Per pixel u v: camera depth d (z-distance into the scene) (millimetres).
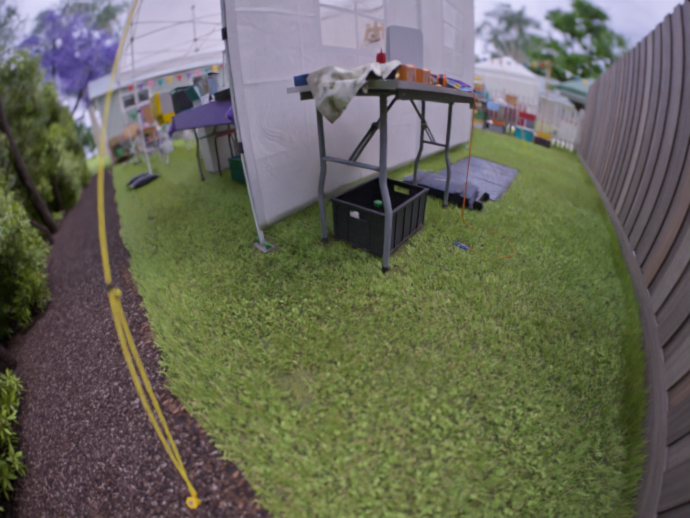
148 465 456
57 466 336
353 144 1400
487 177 2016
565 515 277
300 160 1187
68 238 1743
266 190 1122
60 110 2432
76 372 648
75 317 890
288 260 1165
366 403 626
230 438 564
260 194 1108
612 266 971
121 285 1085
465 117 2477
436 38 1485
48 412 474
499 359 704
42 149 1687
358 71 655
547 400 555
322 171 1014
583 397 508
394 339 810
